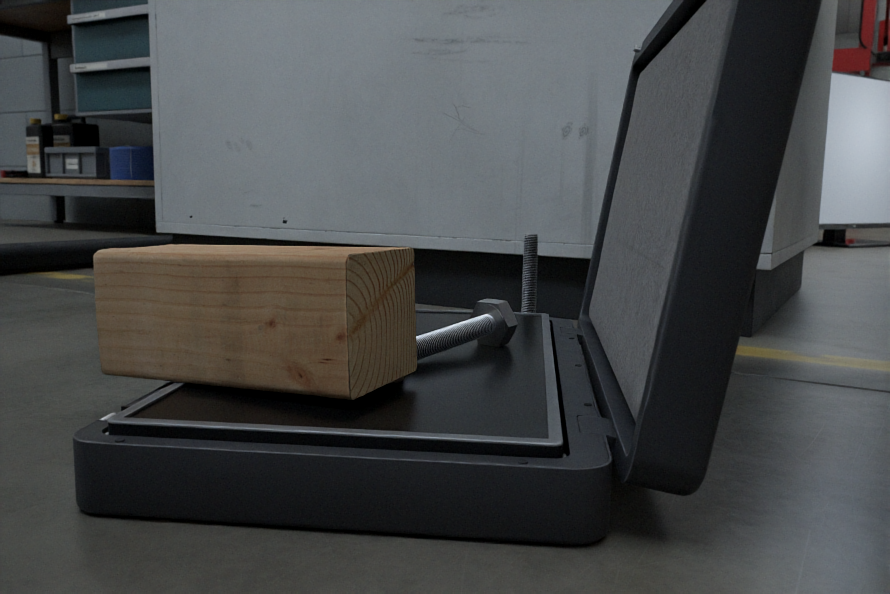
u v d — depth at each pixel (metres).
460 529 0.407
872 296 1.441
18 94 3.655
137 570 0.373
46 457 0.524
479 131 1.138
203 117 1.402
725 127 0.366
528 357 0.633
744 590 0.365
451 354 0.639
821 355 0.902
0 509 0.440
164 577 0.367
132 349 0.535
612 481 0.499
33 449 0.539
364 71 1.223
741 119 0.364
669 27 0.617
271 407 0.477
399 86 1.195
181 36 1.405
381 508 0.410
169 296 0.516
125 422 0.438
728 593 0.362
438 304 1.229
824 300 1.375
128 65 2.362
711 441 0.389
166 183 1.467
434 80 1.165
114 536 0.409
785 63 0.359
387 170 1.224
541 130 1.091
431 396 0.509
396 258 0.515
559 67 1.068
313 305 0.471
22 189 3.003
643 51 0.730
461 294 1.207
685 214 0.381
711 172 0.369
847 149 2.830
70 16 2.465
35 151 3.080
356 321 0.472
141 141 3.287
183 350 0.517
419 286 1.243
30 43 3.570
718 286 0.376
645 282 0.499
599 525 0.405
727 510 0.456
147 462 0.421
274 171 1.336
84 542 0.401
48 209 3.644
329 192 1.284
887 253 2.535
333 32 1.244
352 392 0.470
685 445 0.389
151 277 0.521
